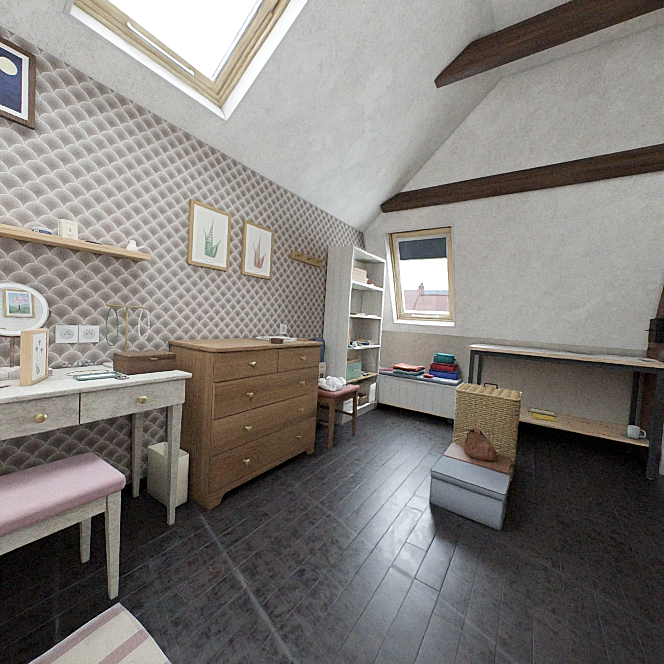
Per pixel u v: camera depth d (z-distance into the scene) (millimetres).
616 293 2735
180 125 1809
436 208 3216
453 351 3719
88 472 1102
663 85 2121
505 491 1621
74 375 1259
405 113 2433
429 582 1262
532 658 994
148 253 1725
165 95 1645
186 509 1632
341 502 1777
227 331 2208
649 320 2694
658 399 2272
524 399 3316
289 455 2168
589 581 1316
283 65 1760
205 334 2061
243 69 1789
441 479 1774
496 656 993
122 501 1668
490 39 2062
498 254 3095
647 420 2649
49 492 973
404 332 4061
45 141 1339
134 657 925
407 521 1642
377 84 2111
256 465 1897
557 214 2717
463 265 3316
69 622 1020
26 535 909
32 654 921
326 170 2611
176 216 1841
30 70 1271
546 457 2584
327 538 1480
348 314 3019
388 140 2610
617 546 1545
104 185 1530
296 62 1775
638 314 2716
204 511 1625
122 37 1460
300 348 2175
